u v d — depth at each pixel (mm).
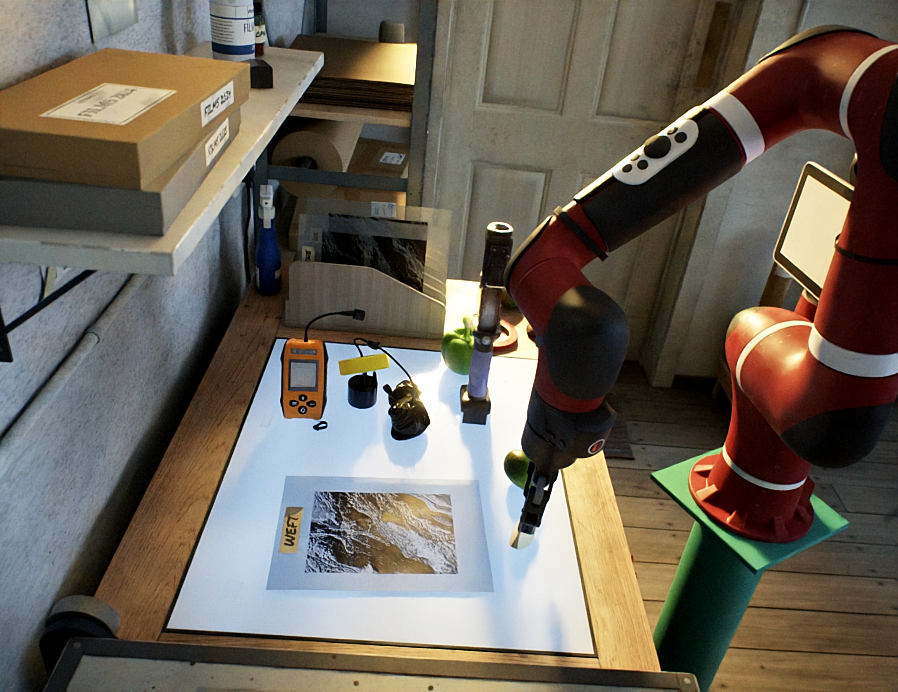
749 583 1307
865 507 2555
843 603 2180
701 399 3018
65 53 819
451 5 2299
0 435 756
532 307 840
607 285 3014
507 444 1226
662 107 2640
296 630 889
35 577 856
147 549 969
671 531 2361
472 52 2536
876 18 2333
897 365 839
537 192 2808
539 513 906
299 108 1569
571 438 836
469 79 2583
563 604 962
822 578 2256
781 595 2183
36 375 819
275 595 929
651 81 2593
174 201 639
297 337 1438
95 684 671
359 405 1261
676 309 2870
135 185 600
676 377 3040
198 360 1441
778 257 1164
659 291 3007
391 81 1600
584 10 2468
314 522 1037
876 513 2534
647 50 2538
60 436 889
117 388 1051
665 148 847
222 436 1171
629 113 2655
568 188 2794
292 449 1162
